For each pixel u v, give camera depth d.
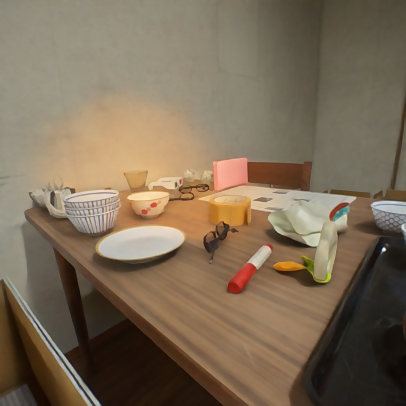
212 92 1.404
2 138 0.781
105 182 1.048
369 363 0.206
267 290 0.326
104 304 1.133
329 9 2.145
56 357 0.267
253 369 0.214
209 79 1.372
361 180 2.275
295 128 2.182
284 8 1.777
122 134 1.067
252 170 1.318
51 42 0.831
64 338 1.024
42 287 0.934
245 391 0.195
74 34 0.876
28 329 0.361
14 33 0.756
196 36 1.261
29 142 0.835
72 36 0.873
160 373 0.991
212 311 0.291
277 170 1.219
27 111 0.817
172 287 0.344
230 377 0.208
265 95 1.778
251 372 0.211
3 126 0.778
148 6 1.054
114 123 1.034
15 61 0.771
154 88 1.140
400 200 1.720
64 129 0.905
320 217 0.484
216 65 1.392
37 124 0.843
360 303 0.279
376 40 1.968
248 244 0.471
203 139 1.413
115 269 0.400
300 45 2.021
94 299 1.094
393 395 0.177
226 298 0.314
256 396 0.191
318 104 2.391
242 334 0.254
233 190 0.953
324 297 0.305
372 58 2.015
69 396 0.272
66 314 1.015
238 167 1.032
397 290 0.300
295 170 1.140
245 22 1.506
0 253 0.824
